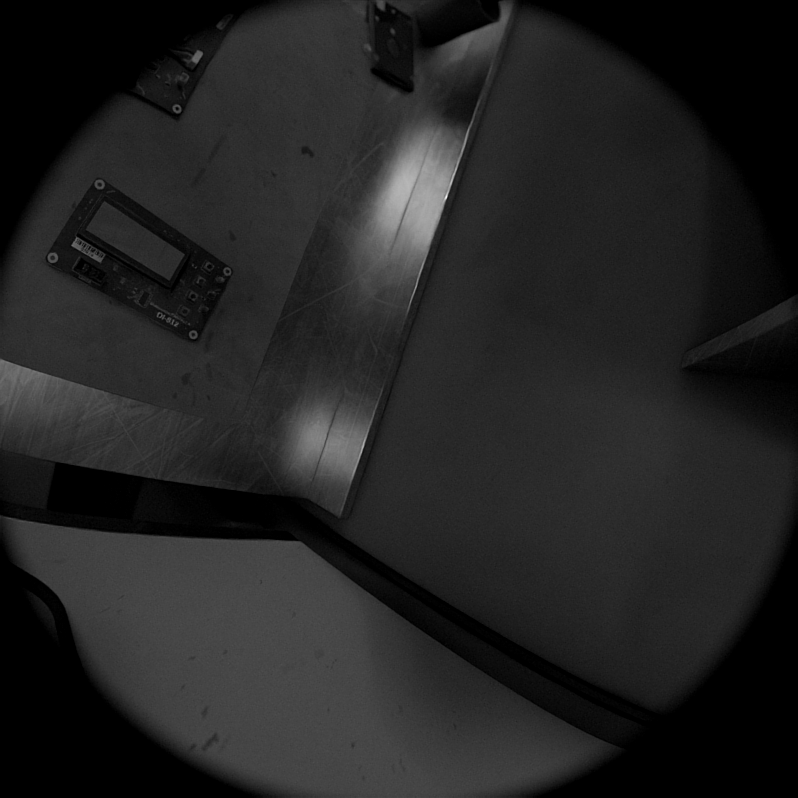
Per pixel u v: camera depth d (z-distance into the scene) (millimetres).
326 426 412
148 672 140
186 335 286
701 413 219
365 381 401
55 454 234
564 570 245
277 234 330
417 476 345
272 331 344
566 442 270
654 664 194
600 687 208
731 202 233
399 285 411
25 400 215
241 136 288
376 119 388
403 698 185
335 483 385
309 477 406
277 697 157
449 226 414
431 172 436
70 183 208
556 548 253
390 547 341
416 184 447
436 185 422
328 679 183
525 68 413
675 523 212
